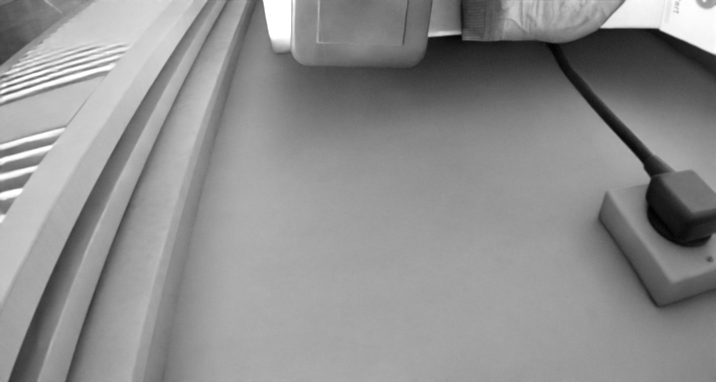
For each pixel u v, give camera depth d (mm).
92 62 553
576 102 600
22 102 471
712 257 313
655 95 604
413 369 319
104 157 368
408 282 384
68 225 298
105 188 384
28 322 232
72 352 274
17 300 226
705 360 278
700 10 459
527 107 597
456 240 417
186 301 388
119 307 322
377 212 459
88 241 328
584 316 333
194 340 354
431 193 474
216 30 840
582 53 737
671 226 330
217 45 766
